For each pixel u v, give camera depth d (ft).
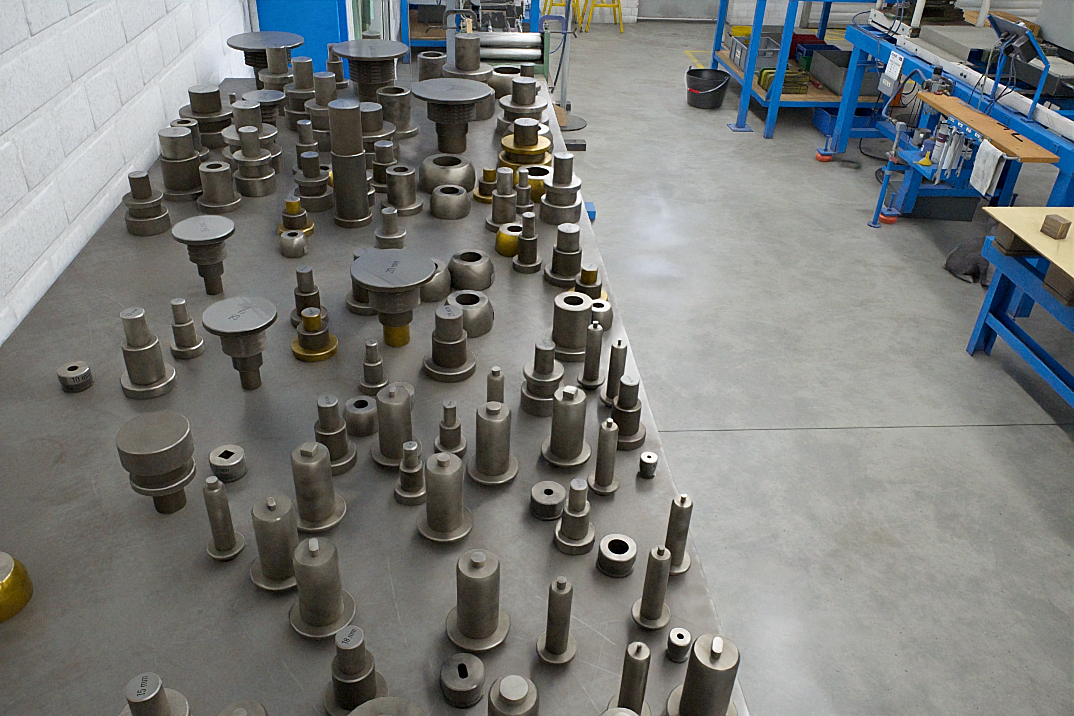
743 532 8.597
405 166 4.086
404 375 2.946
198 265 3.290
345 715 1.802
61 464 2.498
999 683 7.190
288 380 2.897
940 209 15.441
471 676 1.863
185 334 2.953
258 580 2.104
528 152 4.455
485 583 1.884
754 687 7.073
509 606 2.113
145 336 2.727
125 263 3.571
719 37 22.666
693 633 2.063
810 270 13.626
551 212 4.026
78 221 3.734
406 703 1.610
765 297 12.809
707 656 1.724
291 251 3.646
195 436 2.628
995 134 11.726
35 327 3.124
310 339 2.978
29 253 3.283
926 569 8.258
